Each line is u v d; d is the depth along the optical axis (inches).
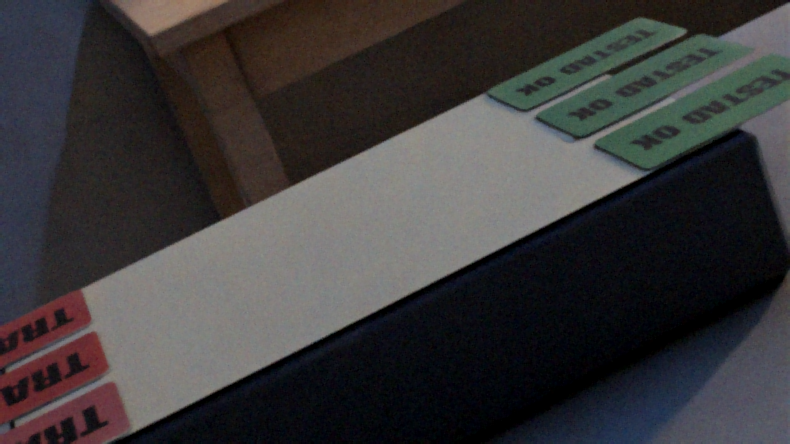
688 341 11.17
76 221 73.11
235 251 12.83
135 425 10.43
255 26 55.94
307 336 10.67
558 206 11.03
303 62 56.70
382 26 57.19
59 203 72.71
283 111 74.62
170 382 10.87
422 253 11.23
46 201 72.53
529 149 12.32
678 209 10.98
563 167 11.68
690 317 11.19
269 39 56.18
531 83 13.76
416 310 10.64
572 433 10.65
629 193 10.92
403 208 12.22
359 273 11.35
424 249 11.28
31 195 72.28
